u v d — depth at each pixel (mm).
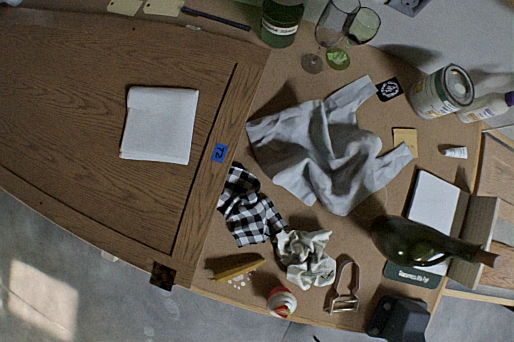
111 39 457
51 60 456
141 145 429
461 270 421
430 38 389
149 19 514
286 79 498
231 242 474
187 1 517
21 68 457
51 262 1343
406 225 355
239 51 445
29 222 1366
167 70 448
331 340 1295
